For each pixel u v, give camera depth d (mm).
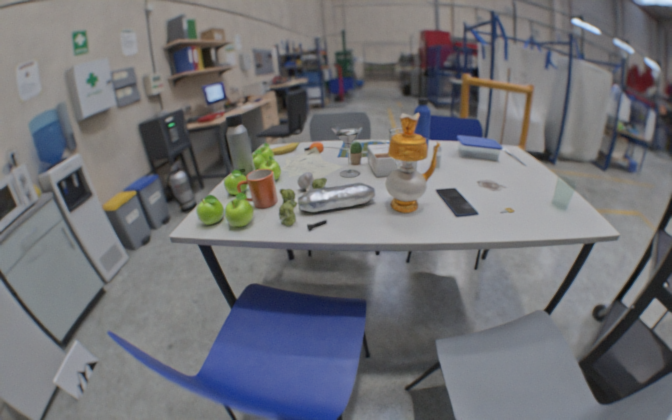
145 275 1511
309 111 6432
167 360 977
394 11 9463
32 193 749
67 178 1107
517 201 661
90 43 1135
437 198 704
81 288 1092
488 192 717
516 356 527
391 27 9958
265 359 621
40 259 788
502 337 589
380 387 894
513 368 502
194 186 2799
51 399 533
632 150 2606
